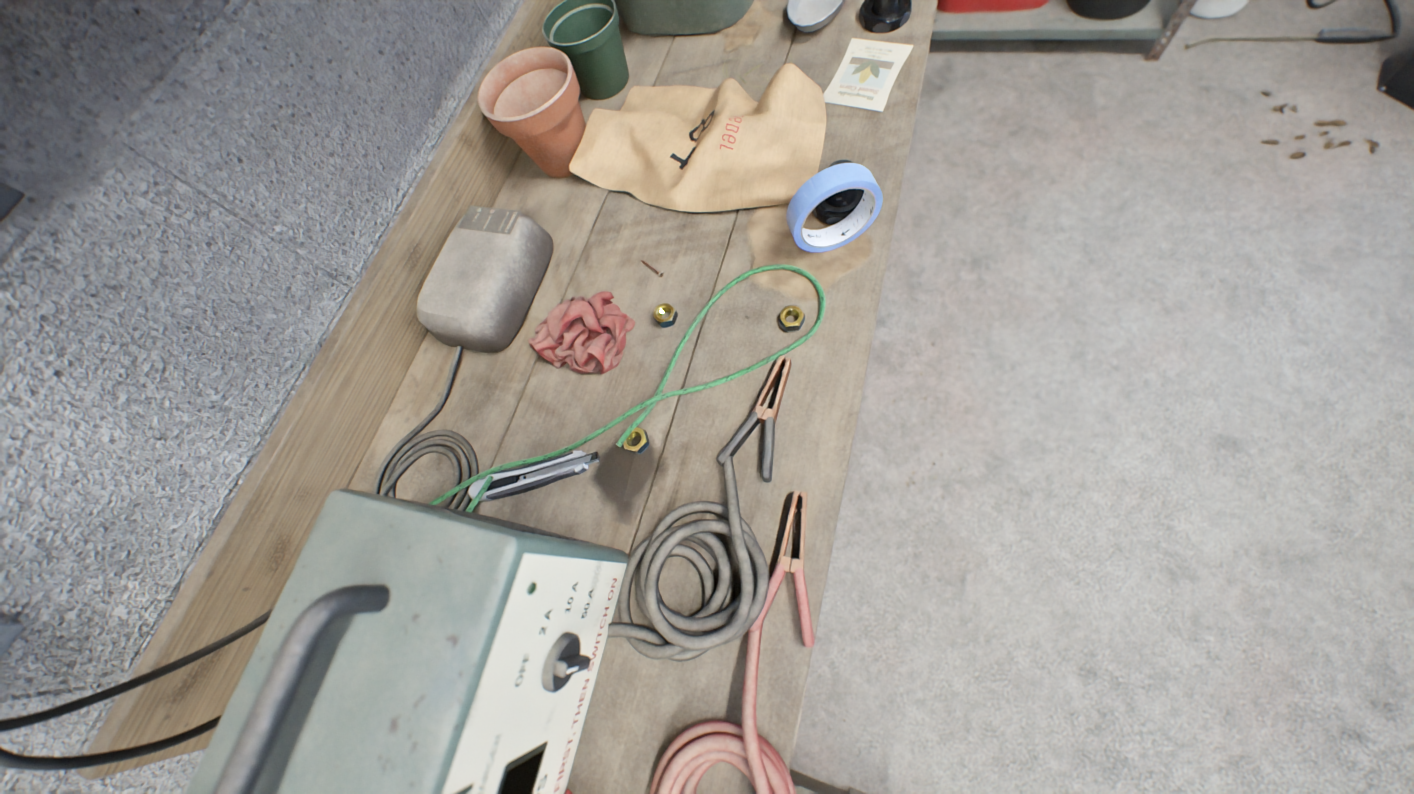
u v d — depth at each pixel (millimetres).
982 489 1229
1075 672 1062
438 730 255
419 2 556
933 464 1269
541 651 321
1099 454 1208
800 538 418
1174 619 1063
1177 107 1520
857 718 1105
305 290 501
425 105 586
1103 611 1091
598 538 470
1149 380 1248
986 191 1540
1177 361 1252
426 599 283
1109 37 1576
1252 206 1362
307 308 506
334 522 317
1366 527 1058
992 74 1706
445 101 611
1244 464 1143
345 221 525
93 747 393
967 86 1707
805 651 402
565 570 336
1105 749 1007
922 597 1168
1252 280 1290
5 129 316
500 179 669
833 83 625
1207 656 1030
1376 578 1024
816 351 497
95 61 345
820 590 417
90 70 343
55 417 358
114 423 388
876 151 576
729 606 406
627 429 482
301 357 509
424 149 596
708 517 457
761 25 691
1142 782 978
